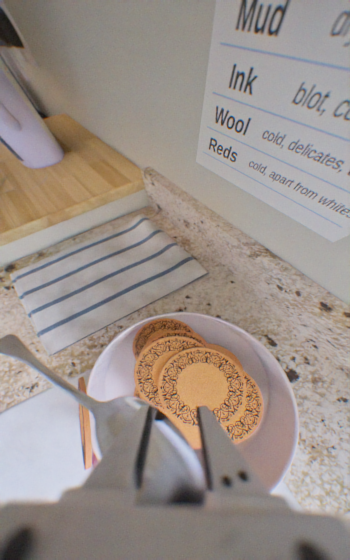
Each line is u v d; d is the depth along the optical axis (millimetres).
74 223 347
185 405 174
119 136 320
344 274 159
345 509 178
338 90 90
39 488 199
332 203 127
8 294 315
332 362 235
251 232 218
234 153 160
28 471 206
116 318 278
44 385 246
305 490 185
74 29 217
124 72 200
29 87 593
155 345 201
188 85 151
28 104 280
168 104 182
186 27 123
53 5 216
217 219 239
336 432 204
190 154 208
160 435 89
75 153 376
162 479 74
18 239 316
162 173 290
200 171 214
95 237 353
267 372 222
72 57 263
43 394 240
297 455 197
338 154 106
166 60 151
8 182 344
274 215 174
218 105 142
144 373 188
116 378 239
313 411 214
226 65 120
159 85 175
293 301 216
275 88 108
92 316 281
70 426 223
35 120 294
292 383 228
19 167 365
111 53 196
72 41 236
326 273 173
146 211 386
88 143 391
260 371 230
